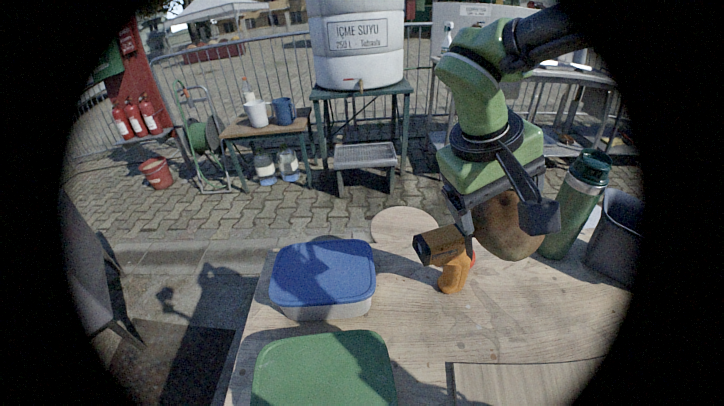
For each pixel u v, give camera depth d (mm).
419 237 388
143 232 1880
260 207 2006
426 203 1894
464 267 414
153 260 1638
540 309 424
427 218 1106
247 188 2145
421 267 521
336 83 1757
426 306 454
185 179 2441
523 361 361
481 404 316
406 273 513
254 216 1924
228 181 2167
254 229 1810
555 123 2323
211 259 1618
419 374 367
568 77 1527
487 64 176
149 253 1693
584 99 1987
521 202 186
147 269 1574
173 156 2956
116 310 1323
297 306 403
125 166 2897
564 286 452
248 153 2796
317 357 335
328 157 2580
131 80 1909
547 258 508
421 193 1997
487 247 296
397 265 530
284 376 318
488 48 160
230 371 1073
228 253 1650
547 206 168
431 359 383
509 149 215
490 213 293
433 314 441
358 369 320
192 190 2290
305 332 433
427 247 371
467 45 175
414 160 2406
